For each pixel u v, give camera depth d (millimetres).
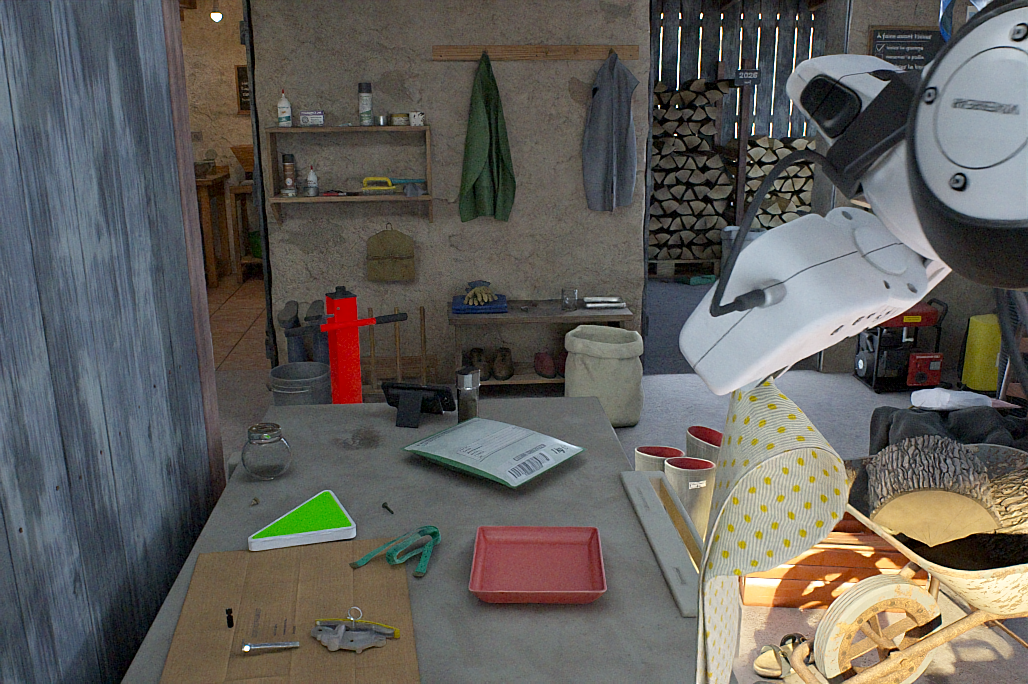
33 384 1020
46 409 1052
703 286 7043
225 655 1072
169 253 1544
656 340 5563
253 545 1310
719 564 527
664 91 7339
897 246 460
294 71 4284
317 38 4252
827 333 457
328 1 4205
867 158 387
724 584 577
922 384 4561
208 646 1089
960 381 4756
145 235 1422
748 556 525
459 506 1467
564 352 4576
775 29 7637
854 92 410
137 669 1053
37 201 1040
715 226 7300
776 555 526
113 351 1269
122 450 1293
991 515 2067
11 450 963
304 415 1877
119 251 1302
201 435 1713
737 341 413
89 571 1161
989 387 4489
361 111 4271
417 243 4557
